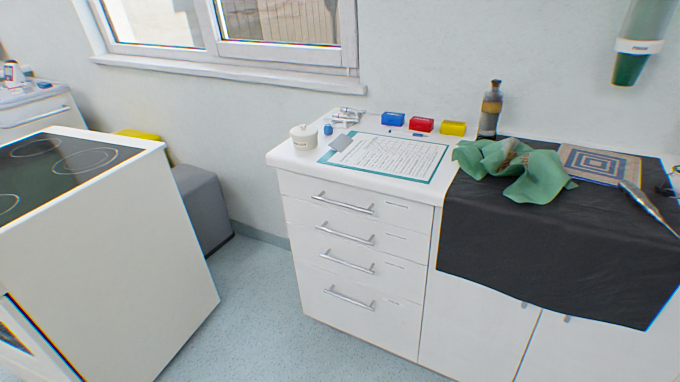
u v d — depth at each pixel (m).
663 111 0.885
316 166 0.965
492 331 1.006
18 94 1.907
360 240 1.008
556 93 0.974
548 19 0.897
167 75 1.698
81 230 0.993
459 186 0.842
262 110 1.525
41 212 0.893
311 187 1.048
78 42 1.899
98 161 1.114
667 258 0.655
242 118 1.609
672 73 0.840
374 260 1.085
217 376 1.381
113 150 1.178
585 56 0.901
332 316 1.372
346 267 1.169
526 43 0.946
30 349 0.989
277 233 1.954
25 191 0.977
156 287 1.277
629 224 0.699
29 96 1.840
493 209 0.773
